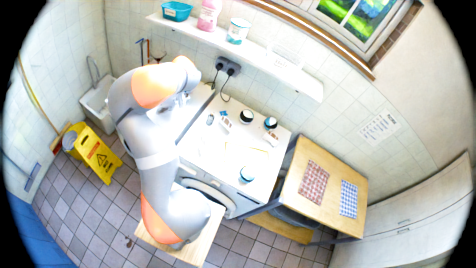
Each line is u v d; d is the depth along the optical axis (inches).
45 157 43.90
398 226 41.93
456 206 18.88
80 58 44.98
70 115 53.88
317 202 42.56
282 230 64.43
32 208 32.02
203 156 40.38
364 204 47.57
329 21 31.82
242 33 32.21
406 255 30.82
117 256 45.95
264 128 49.54
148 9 38.27
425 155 34.53
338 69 34.07
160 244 30.84
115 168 59.82
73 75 45.86
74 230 42.62
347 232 40.97
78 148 40.00
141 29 44.88
